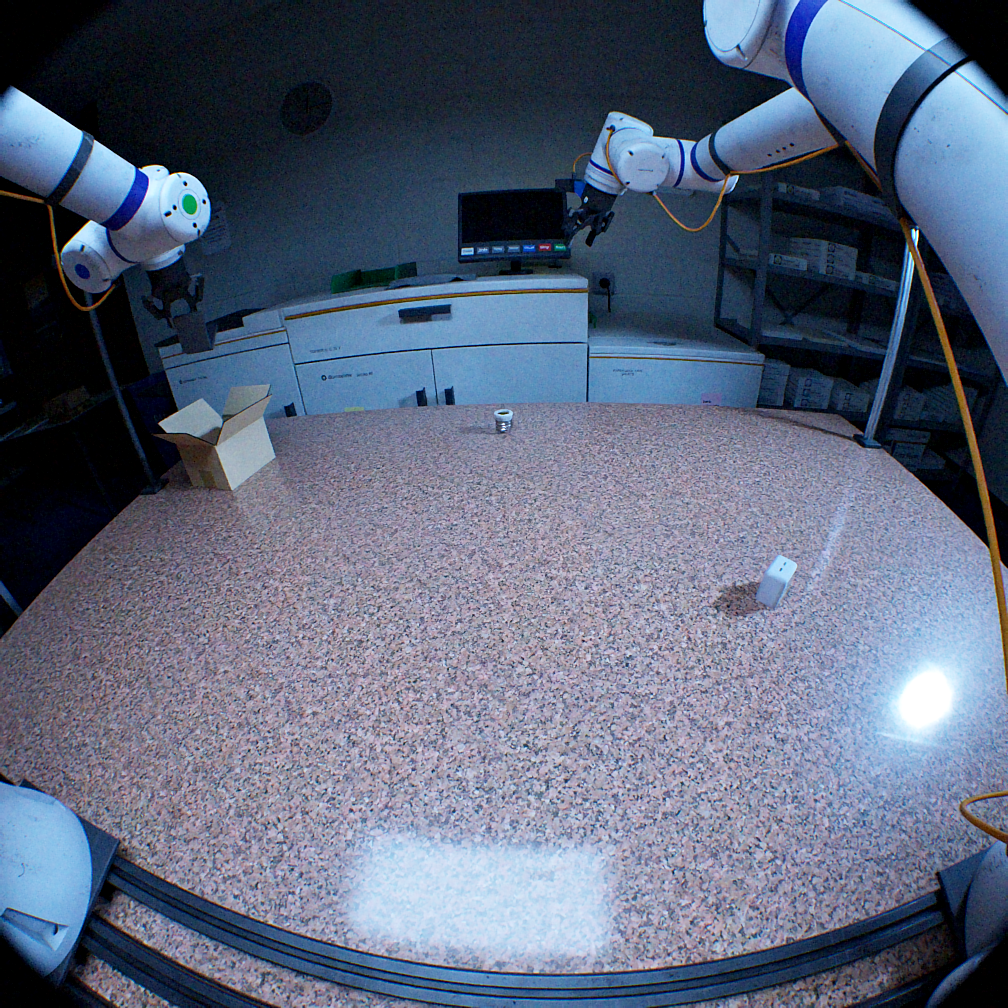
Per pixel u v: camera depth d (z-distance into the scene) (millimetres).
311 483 844
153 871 250
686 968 188
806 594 516
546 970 218
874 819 262
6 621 1411
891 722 338
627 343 1311
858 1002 136
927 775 276
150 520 770
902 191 128
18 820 172
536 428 993
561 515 705
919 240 1208
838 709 369
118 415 2449
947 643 399
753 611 504
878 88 102
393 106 1475
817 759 330
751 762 344
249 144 1530
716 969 183
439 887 278
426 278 1327
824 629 462
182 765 352
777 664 433
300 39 1212
